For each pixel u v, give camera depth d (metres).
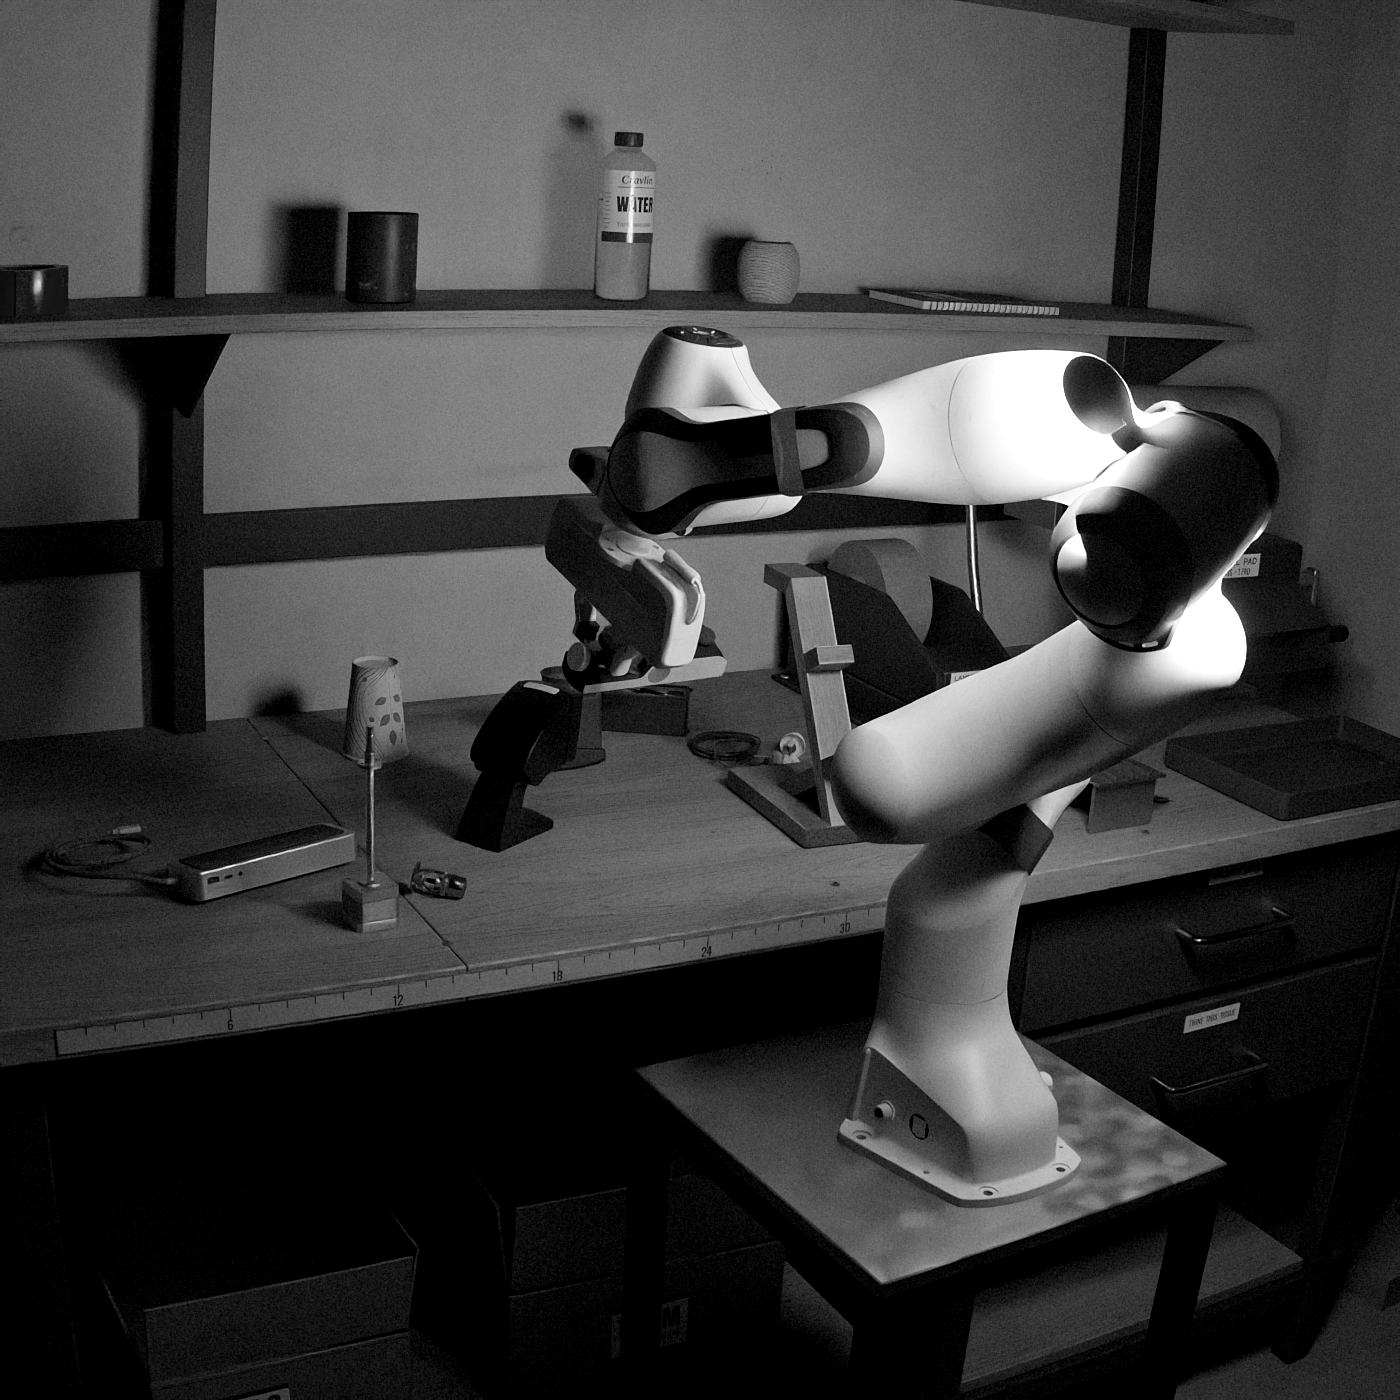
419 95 2.176
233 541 2.187
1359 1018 2.354
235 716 2.293
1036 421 1.283
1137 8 2.289
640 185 2.145
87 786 2.015
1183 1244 1.596
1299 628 2.370
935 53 2.487
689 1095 1.670
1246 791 2.166
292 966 1.621
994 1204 1.505
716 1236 2.172
